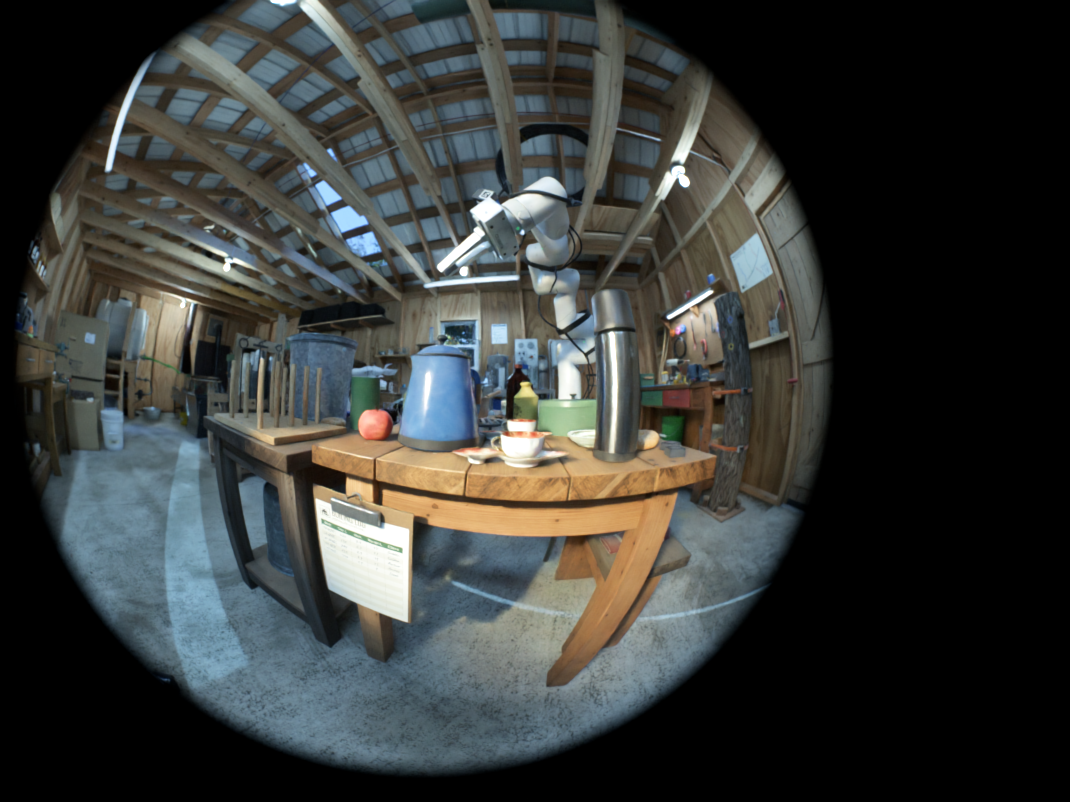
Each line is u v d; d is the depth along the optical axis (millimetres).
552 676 163
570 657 173
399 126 912
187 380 2262
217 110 690
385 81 629
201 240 1637
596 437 294
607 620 176
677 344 1704
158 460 1146
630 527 234
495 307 3377
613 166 1409
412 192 2522
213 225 2853
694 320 1345
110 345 1429
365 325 3841
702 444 812
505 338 3275
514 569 799
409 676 262
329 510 403
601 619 183
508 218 379
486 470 293
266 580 469
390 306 4009
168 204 1539
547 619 441
